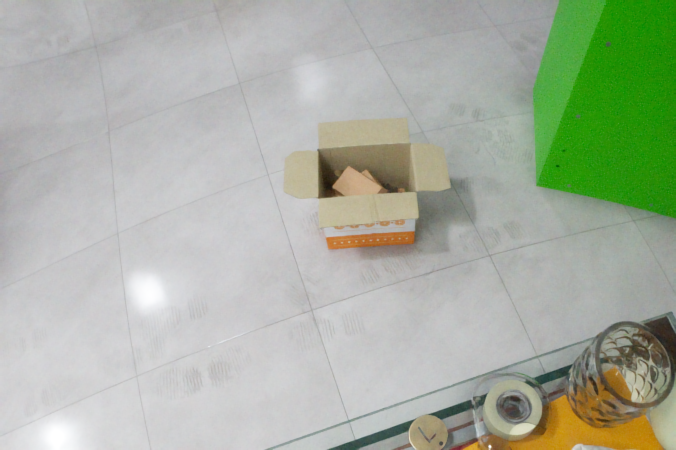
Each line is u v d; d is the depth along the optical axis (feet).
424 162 4.139
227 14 5.930
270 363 4.606
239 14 5.923
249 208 5.027
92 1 6.037
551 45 4.496
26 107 5.576
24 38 5.868
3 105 5.588
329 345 4.639
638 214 4.999
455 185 5.064
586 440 1.495
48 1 6.029
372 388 4.539
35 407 4.545
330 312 4.717
